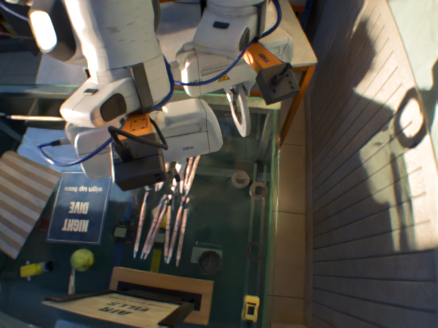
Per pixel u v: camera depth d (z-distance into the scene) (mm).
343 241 911
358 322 707
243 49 338
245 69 417
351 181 905
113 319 213
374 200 727
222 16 315
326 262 1050
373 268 680
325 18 1389
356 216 832
